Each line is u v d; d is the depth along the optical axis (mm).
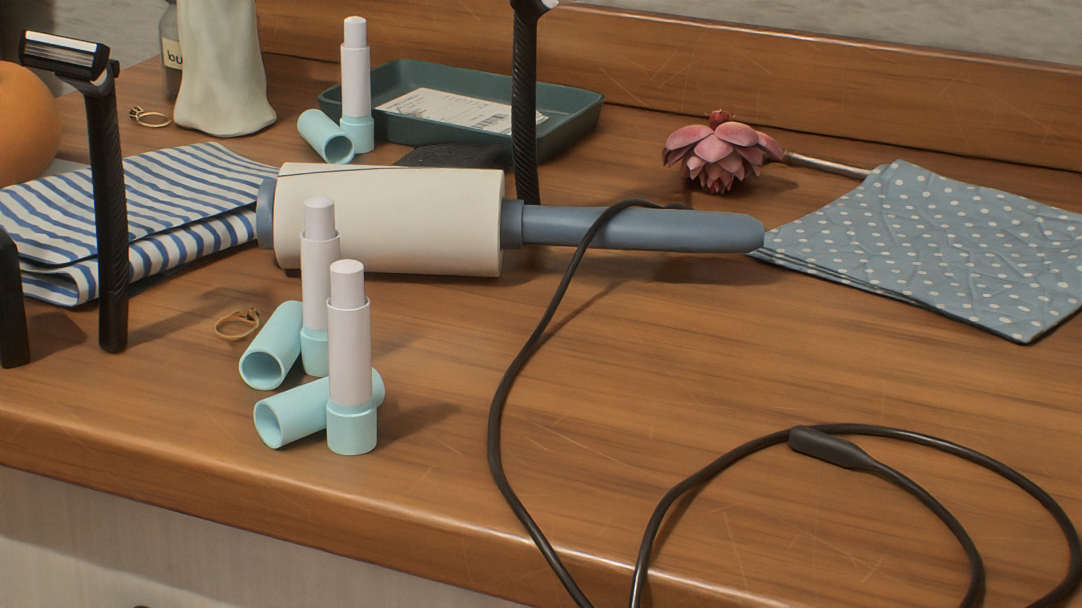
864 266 789
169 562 699
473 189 757
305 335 683
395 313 745
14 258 671
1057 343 729
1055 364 710
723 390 682
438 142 923
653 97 1012
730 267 799
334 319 606
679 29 988
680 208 810
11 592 748
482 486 610
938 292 763
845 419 662
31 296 749
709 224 763
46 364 693
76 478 655
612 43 1009
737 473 622
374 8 1066
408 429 648
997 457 636
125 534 703
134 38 1171
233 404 664
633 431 650
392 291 766
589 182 902
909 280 775
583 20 1011
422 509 595
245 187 829
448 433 645
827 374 697
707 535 582
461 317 742
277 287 768
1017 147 934
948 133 947
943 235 830
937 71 936
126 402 664
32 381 678
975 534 586
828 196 889
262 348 667
